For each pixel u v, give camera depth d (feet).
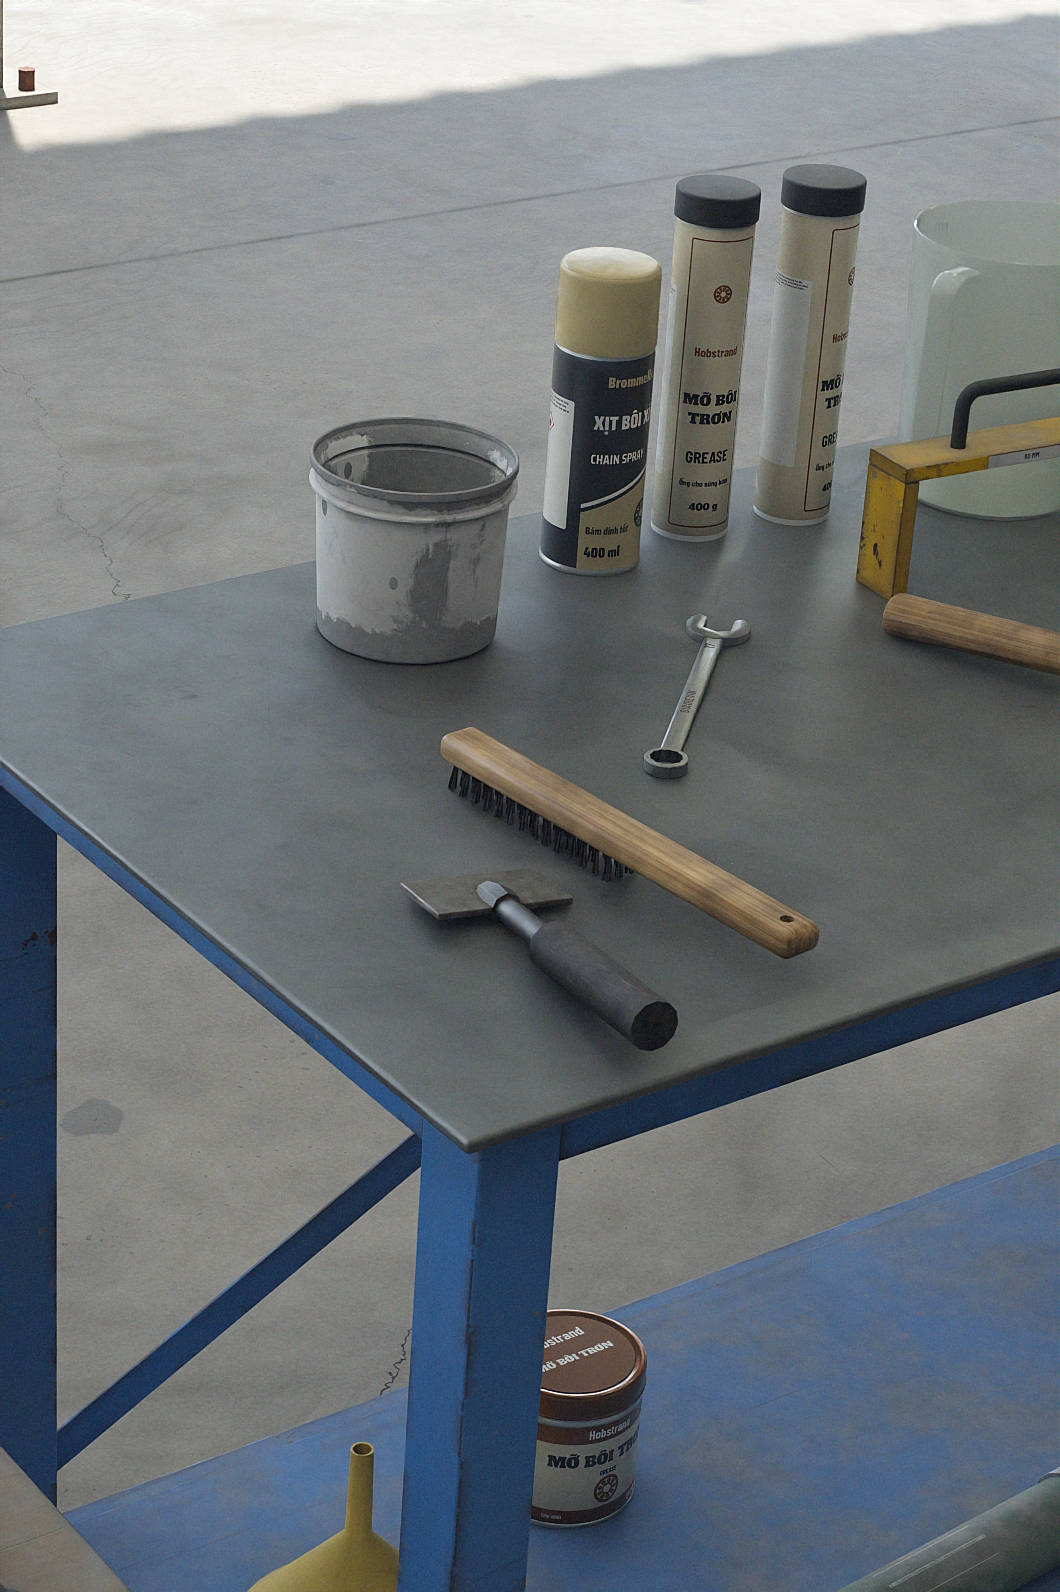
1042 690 7.045
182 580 14.116
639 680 6.970
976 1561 7.700
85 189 18.619
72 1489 8.955
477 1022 5.749
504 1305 5.774
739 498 7.864
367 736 6.670
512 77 21.087
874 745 6.771
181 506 14.803
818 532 7.714
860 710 6.908
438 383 16.312
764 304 17.610
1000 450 7.385
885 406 16.405
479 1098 5.540
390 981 5.851
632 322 7.178
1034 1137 10.749
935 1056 11.146
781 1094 10.884
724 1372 8.558
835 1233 9.153
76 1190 10.172
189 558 14.318
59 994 11.157
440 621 6.924
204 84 20.550
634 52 21.773
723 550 7.590
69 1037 10.927
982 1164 10.595
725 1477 8.191
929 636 7.147
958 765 6.715
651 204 18.986
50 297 17.055
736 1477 8.193
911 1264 9.023
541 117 20.357
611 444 7.289
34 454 15.225
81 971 11.294
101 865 6.515
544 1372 7.905
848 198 7.412
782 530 7.711
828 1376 8.569
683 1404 8.433
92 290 17.183
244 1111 10.608
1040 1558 7.803
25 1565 5.572
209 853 6.213
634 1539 7.968
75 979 11.247
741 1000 5.866
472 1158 5.615
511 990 5.849
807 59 21.880
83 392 15.931
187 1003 11.156
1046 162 20.179
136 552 14.340
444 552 6.850
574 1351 7.983
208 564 14.275
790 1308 8.816
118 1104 10.599
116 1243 9.946
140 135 19.557
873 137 20.414
